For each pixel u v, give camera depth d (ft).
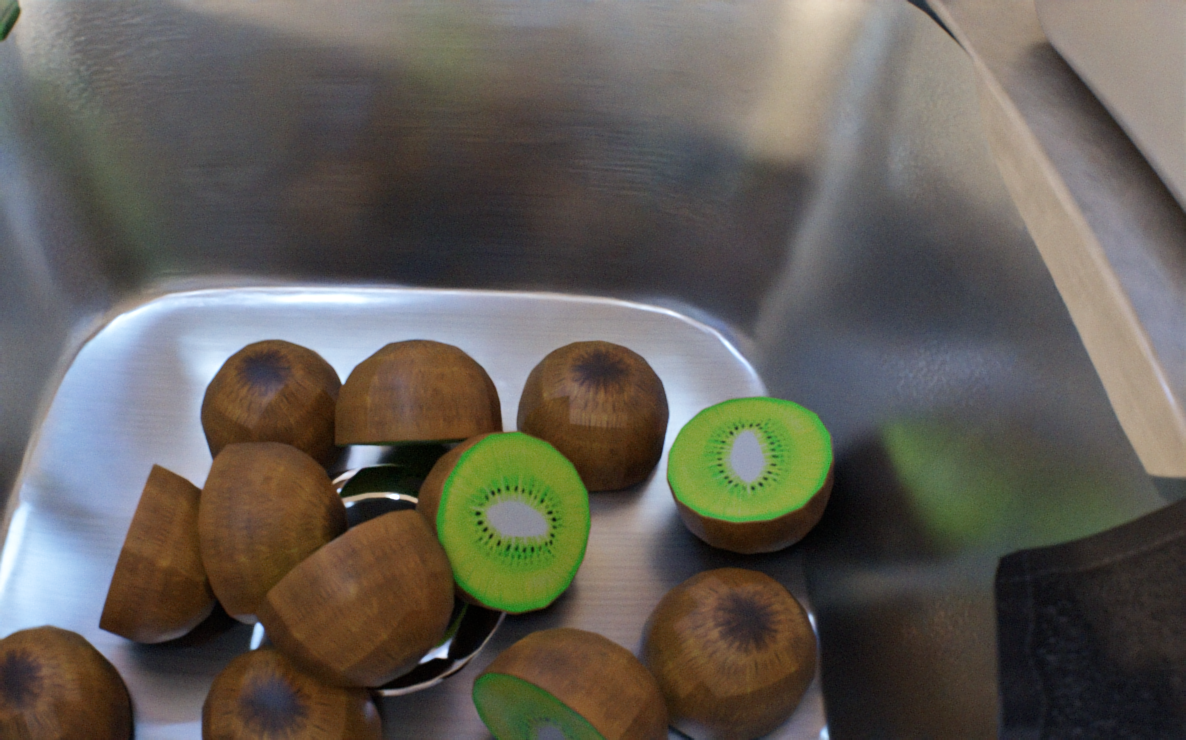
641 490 1.077
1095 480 0.600
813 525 0.957
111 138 1.027
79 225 1.068
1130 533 0.497
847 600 0.933
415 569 0.757
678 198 1.153
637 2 0.972
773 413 1.010
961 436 0.798
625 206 1.167
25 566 0.912
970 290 0.801
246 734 0.744
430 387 0.923
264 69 1.008
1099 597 0.487
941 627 0.778
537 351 1.194
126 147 1.043
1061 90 0.772
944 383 0.837
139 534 0.779
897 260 0.943
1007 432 0.725
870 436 0.960
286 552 0.815
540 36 1.004
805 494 0.921
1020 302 0.719
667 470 0.989
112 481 1.005
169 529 0.797
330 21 0.971
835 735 0.877
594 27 0.996
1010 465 0.716
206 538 0.801
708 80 1.038
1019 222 0.723
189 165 1.085
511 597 0.900
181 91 1.012
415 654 0.771
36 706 0.713
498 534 0.900
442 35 0.996
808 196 1.074
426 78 1.037
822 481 0.927
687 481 0.972
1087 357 0.623
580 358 1.050
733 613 0.853
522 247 1.201
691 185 1.139
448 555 0.865
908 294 0.919
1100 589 0.490
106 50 0.942
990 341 0.763
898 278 0.941
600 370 1.033
